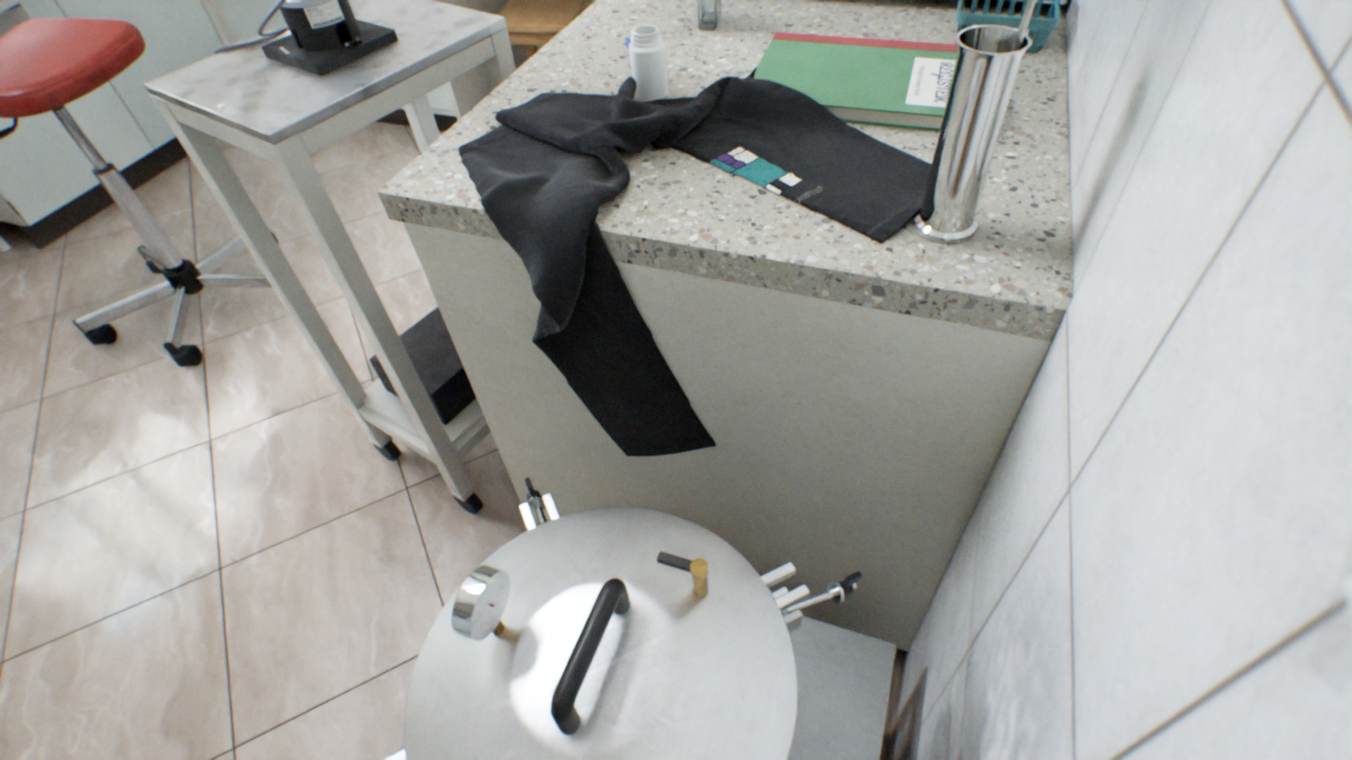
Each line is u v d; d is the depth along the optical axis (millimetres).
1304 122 292
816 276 695
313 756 1239
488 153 866
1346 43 273
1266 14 351
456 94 2618
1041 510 562
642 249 748
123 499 1645
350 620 1410
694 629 590
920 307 679
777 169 805
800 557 1104
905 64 935
